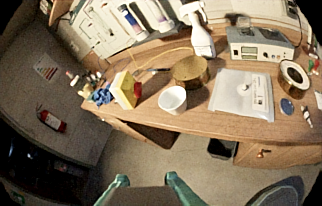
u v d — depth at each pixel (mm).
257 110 196
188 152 1075
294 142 108
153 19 428
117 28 528
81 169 1662
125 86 351
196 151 1041
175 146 1182
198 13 399
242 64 294
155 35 418
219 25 398
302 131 97
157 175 1079
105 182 1306
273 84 202
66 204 946
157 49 654
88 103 740
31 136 728
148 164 1204
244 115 215
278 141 142
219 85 293
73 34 765
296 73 124
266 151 261
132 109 433
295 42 162
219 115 256
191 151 1066
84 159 1419
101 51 761
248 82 247
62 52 1022
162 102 327
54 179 2073
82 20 492
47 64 879
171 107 341
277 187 308
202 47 348
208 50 347
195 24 290
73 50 1022
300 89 108
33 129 782
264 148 237
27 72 645
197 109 298
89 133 1512
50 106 1002
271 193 306
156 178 1063
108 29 526
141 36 458
